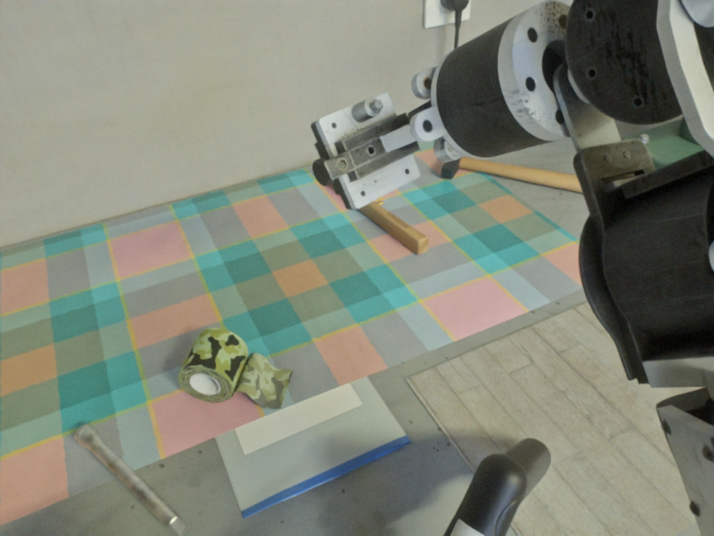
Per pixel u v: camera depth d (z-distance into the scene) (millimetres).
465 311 655
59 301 701
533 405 549
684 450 197
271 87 853
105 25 713
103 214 847
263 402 563
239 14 776
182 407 567
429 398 561
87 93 747
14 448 538
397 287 693
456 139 270
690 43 155
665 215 191
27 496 499
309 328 644
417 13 891
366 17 858
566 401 551
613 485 482
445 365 593
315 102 898
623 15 189
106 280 729
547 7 234
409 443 522
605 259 211
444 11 899
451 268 716
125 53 740
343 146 265
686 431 188
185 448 530
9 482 511
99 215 845
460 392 565
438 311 657
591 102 212
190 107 816
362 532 462
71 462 523
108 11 706
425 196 850
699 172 196
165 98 794
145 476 510
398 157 279
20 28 676
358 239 773
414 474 500
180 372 545
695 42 156
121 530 472
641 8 183
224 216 832
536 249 738
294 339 632
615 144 228
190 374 545
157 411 564
